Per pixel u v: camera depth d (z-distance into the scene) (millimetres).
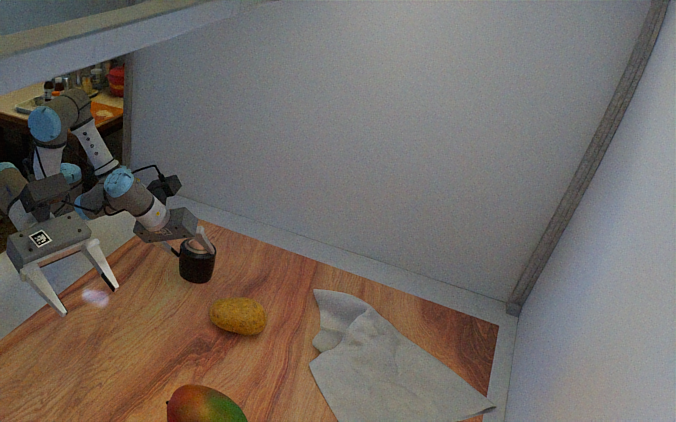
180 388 727
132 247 1186
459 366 822
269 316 948
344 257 1105
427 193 971
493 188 895
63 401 800
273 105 1118
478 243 944
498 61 826
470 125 884
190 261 1022
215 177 1303
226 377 825
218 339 902
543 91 801
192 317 957
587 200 759
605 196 671
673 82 537
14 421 773
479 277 964
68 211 1178
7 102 2331
